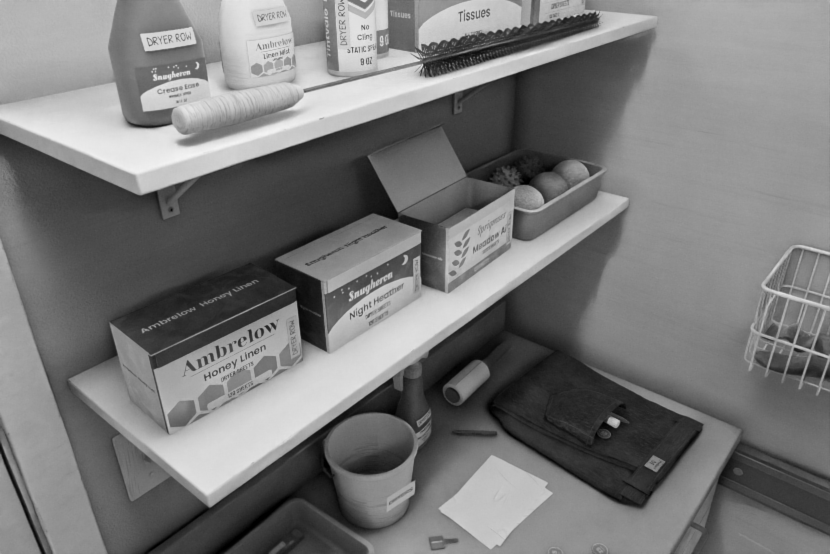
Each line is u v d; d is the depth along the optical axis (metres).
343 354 0.829
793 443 1.261
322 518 1.058
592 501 1.134
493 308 1.524
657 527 1.086
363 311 0.855
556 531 1.081
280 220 0.977
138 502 0.933
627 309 1.385
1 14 0.629
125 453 0.884
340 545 1.048
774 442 1.285
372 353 0.831
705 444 1.250
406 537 1.074
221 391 0.738
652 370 1.402
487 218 0.984
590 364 1.501
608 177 1.300
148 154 0.515
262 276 0.790
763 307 1.082
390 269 0.872
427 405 1.226
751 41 1.053
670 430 1.233
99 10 0.695
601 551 1.045
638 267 1.332
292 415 0.732
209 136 0.554
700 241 1.230
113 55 0.551
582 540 1.065
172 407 0.695
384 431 1.149
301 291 0.818
